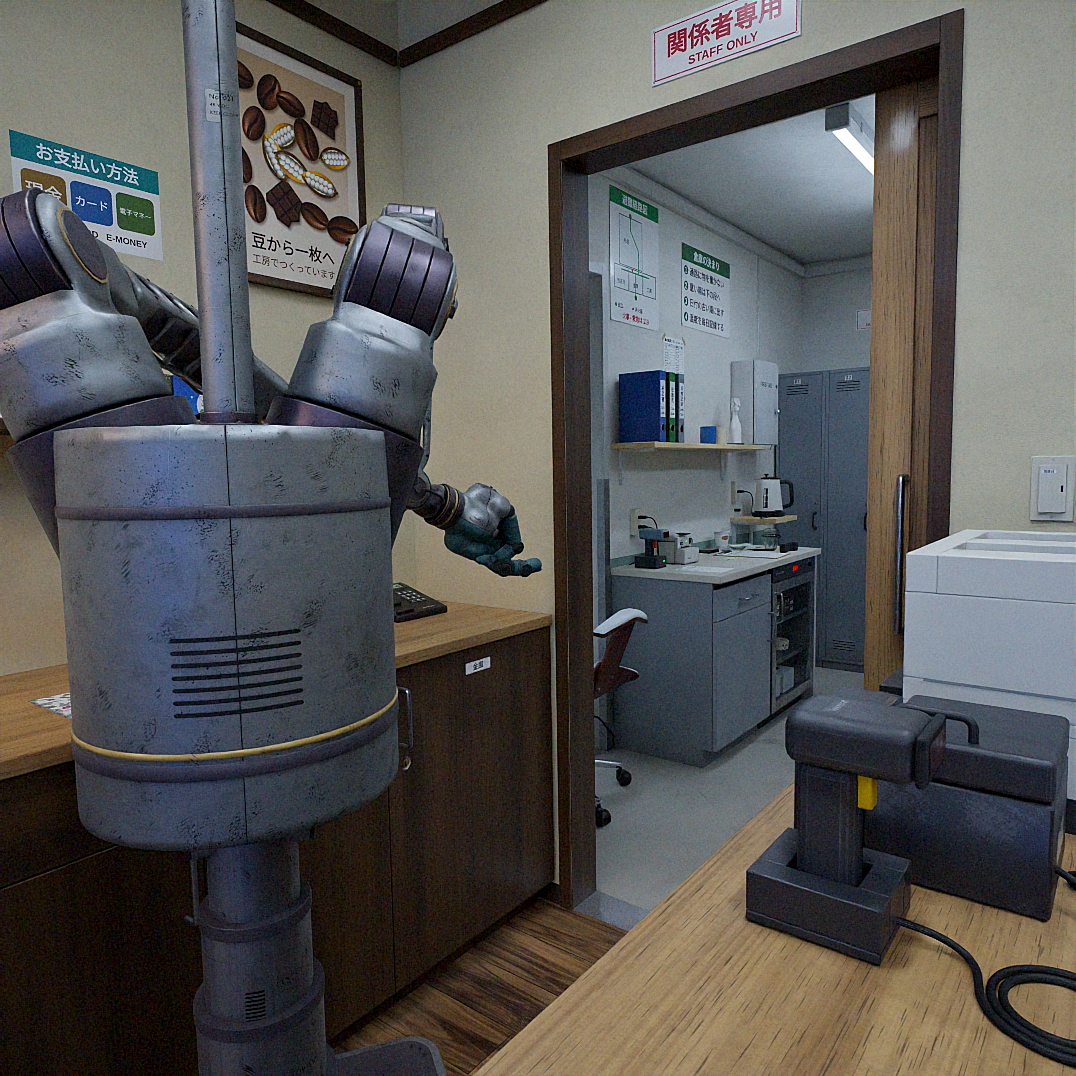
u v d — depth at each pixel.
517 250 2.155
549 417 2.135
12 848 1.144
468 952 2.038
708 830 2.694
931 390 1.552
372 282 0.900
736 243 4.301
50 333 0.779
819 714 0.581
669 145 1.949
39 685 1.518
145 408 0.818
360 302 0.910
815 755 0.578
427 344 0.934
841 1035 0.487
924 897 0.639
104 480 0.730
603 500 3.357
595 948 2.046
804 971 0.549
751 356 4.554
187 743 0.743
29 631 1.639
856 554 4.619
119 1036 1.278
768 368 4.372
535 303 2.133
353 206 2.238
